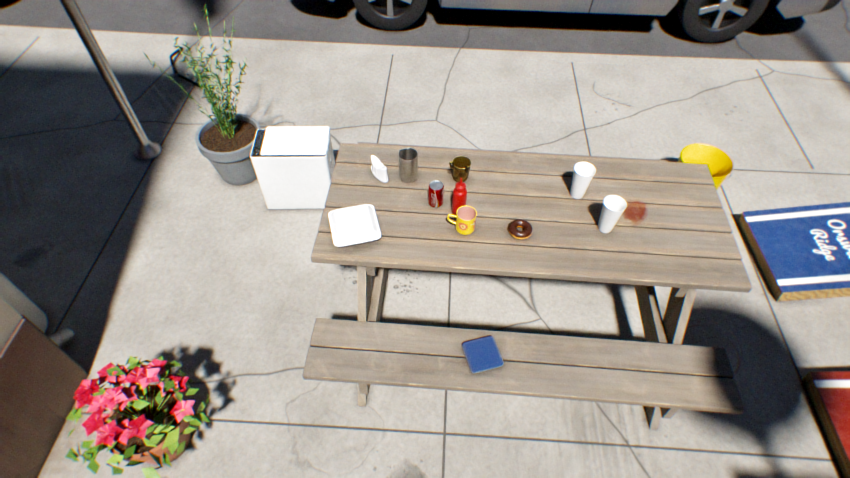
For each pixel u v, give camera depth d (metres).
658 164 2.606
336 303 2.960
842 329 2.904
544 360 2.291
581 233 2.323
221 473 2.394
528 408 2.599
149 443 2.089
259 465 2.417
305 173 3.148
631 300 3.000
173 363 2.317
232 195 3.465
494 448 2.477
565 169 2.576
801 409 2.620
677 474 2.419
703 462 2.454
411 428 2.530
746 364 2.765
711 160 3.436
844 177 3.646
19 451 2.264
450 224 2.345
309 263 3.130
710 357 2.312
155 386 2.369
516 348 2.324
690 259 2.242
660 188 2.503
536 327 2.882
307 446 2.472
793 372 2.742
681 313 2.288
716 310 2.967
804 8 4.397
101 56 3.128
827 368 2.759
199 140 3.316
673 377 2.251
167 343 2.793
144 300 2.956
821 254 3.041
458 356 2.303
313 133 3.150
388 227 2.330
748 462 2.458
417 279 3.069
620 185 2.512
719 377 2.270
